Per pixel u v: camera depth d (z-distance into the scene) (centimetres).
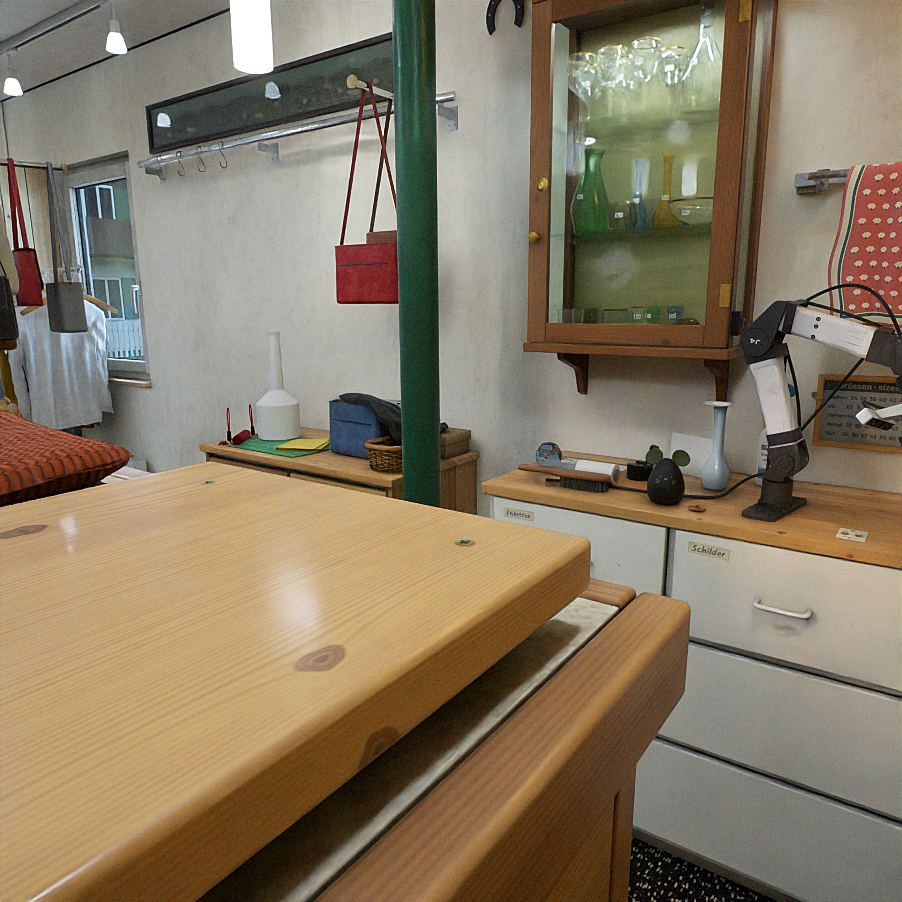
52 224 243.5
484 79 205.0
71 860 9.8
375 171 234.7
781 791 144.3
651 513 149.4
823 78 156.1
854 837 137.2
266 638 16.4
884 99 150.3
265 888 13.4
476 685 20.6
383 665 15.2
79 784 11.4
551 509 164.2
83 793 11.2
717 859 155.7
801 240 164.8
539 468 172.6
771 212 167.4
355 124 235.9
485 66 204.0
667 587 152.7
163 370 329.5
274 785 12.4
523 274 209.4
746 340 143.6
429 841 14.5
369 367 252.6
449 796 15.8
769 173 166.1
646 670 22.2
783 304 137.9
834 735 136.0
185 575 20.3
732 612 143.4
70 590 19.2
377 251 198.0
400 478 196.3
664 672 24.0
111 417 365.6
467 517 25.6
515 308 213.2
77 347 335.0
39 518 25.8
